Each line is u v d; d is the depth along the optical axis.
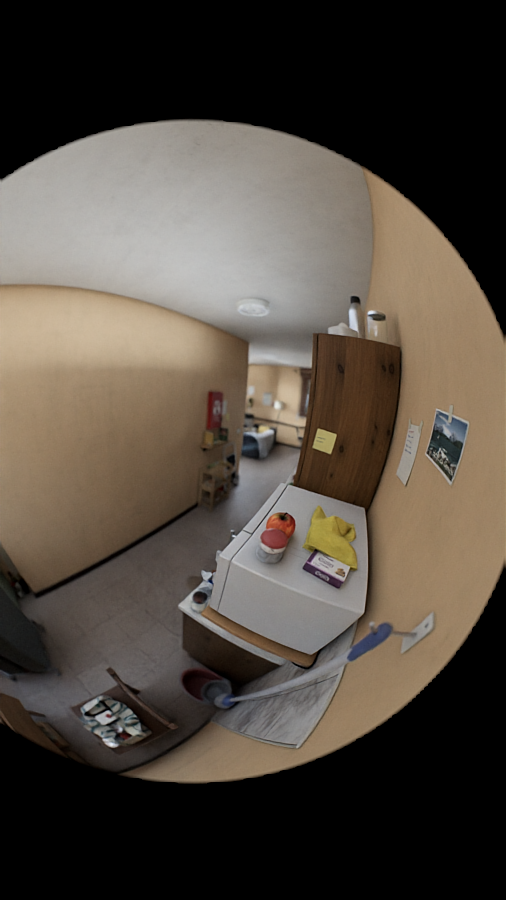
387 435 0.476
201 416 2.742
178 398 2.316
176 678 0.854
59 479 1.438
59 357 1.201
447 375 0.132
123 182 0.214
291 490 0.687
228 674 0.791
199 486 3.128
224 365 2.884
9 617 0.591
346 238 0.359
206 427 2.895
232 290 1.318
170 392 2.195
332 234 0.380
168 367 2.074
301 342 2.657
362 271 0.546
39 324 0.986
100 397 1.577
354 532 0.433
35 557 1.305
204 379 2.599
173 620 1.398
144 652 1.060
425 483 0.209
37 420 1.201
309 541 0.430
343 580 0.277
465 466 0.089
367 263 0.454
